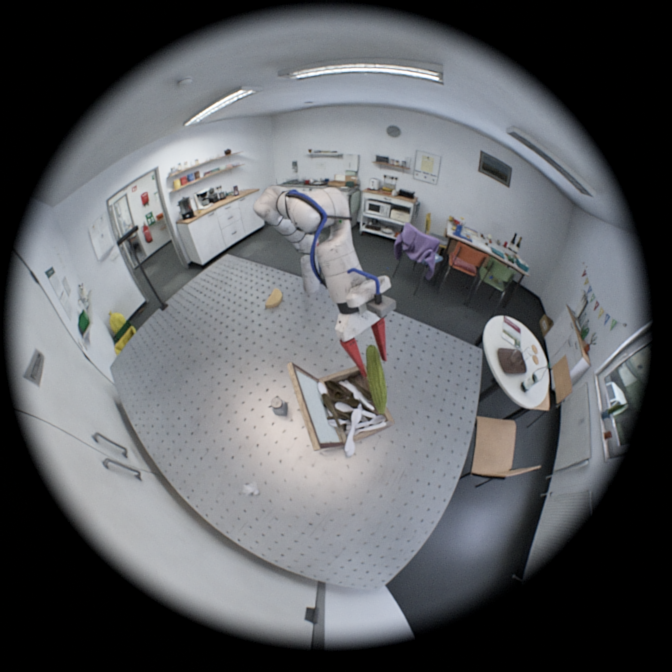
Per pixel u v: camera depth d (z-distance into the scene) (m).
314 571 0.279
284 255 3.079
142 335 0.935
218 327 0.981
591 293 0.694
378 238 3.504
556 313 1.874
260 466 0.577
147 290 2.676
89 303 0.924
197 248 2.624
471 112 0.671
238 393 0.756
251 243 3.417
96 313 1.454
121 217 4.242
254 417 0.696
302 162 3.353
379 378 0.399
